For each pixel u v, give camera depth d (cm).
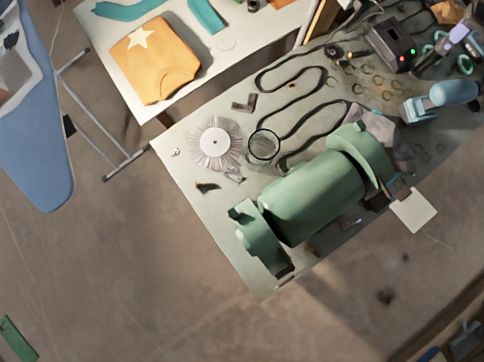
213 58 85.1
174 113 165.3
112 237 162.7
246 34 85.4
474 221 162.7
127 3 86.0
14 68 75.0
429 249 162.1
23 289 161.3
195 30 85.5
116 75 85.0
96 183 163.9
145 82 81.4
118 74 85.0
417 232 162.6
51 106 74.6
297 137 78.1
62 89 166.1
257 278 76.8
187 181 77.7
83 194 163.6
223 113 78.4
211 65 85.0
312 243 77.1
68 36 167.6
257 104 78.5
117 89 165.9
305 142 77.3
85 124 165.2
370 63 79.0
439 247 162.2
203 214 77.4
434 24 79.6
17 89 74.6
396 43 72.6
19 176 73.9
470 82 54.3
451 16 76.6
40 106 74.6
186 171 77.8
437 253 162.0
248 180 77.7
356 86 78.7
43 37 167.7
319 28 74.8
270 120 78.3
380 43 74.1
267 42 85.3
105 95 165.8
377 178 53.7
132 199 163.5
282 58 79.0
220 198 77.5
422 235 162.5
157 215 163.2
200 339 160.5
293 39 167.0
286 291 161.5
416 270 161.7
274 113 78.4
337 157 57.2
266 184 77.7
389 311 160.8
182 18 85.6
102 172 164.1
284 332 160.6
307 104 78.5
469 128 78.3
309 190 55.8
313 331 160.5
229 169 77.2
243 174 77.8
